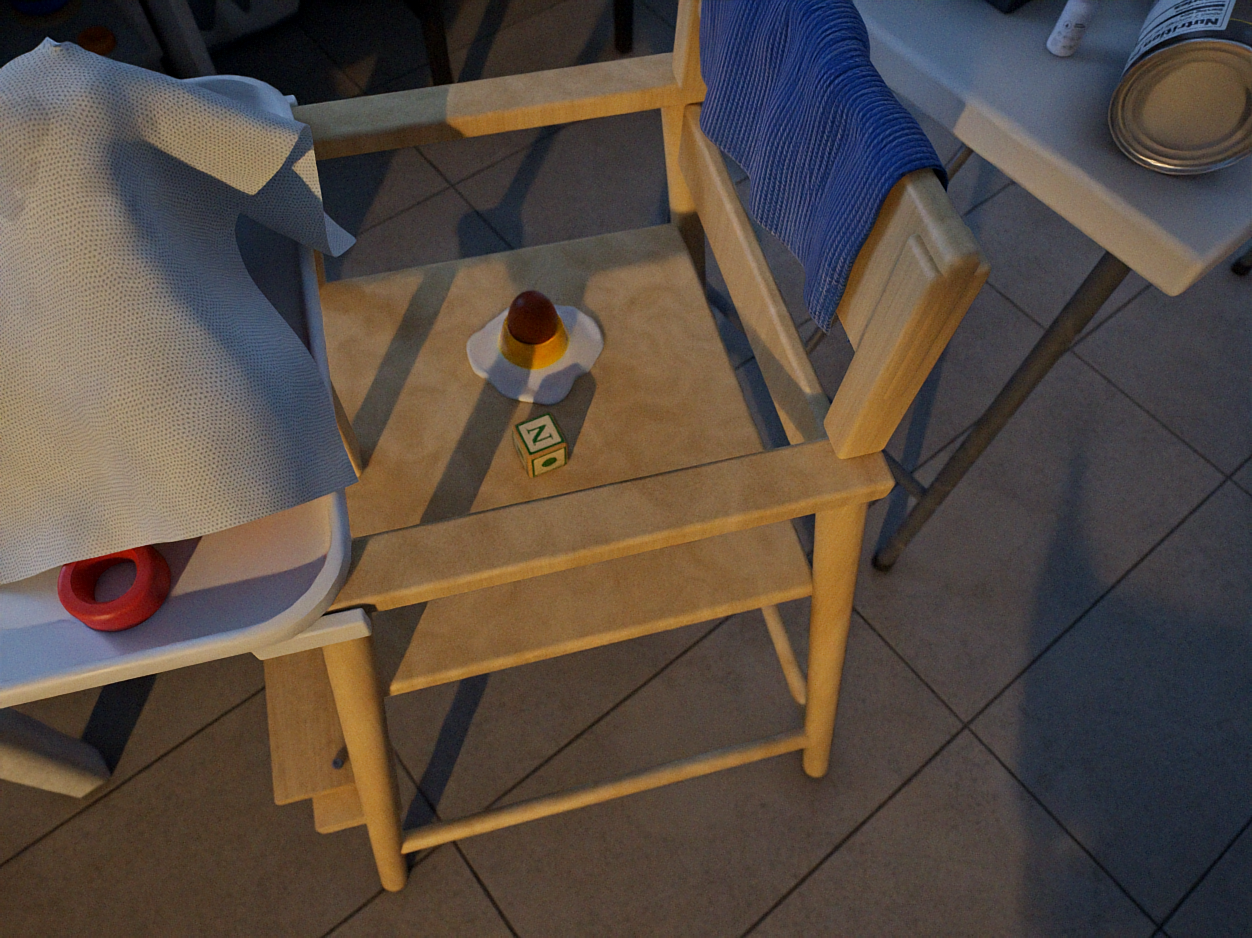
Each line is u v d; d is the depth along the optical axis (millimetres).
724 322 1490
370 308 784
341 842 1095
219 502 421
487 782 1133
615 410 743
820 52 434
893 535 1211
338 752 841
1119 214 627
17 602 457
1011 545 1313
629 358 768
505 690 1189
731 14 515
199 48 1476
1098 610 1269
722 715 1183
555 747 1156
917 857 1107
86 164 389
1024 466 1377
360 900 1065
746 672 1211
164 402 409
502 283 802
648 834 1110
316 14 1831
